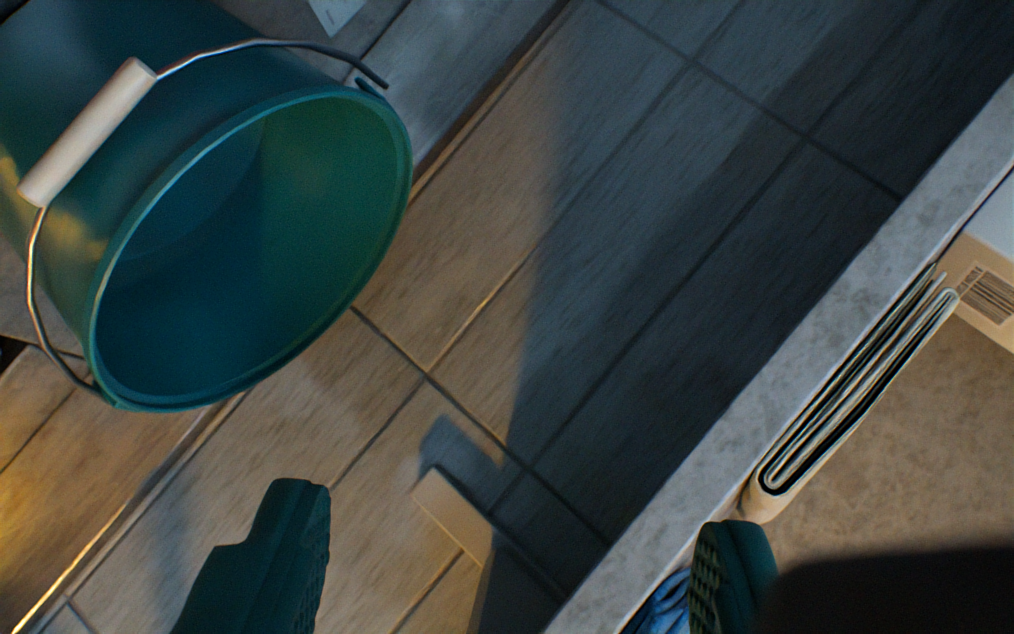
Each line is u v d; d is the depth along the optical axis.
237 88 0.448
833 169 0.641
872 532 0.581
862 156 0.639
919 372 0.596
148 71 0.421
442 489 0.635
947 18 0.647
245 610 0.144
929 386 0.593
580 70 0.706
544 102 0.707
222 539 0.686
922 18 0.652
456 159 0.714
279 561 0.156
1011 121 0.355
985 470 0.575
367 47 0.729
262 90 0.450
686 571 0.447
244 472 0.695
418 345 0.686
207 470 0.703
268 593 0.149
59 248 0.449
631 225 0.667
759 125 0.661
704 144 0.668
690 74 0.683
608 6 0.715
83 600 0.702
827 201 0.637
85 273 0.437
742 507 0.445
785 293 0.629
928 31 0.648
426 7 0.727
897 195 0.629
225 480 0.697
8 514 0.710
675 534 0.349
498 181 0.701
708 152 0.666
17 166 0.465
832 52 0.661
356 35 0.710
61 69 0.463
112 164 0.433
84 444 0.709
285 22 0.645
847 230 0.629
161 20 0.483
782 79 0.665
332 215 0.615
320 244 0.620
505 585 0.533
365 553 0.657
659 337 0.643
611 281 0.661
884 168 0.634
